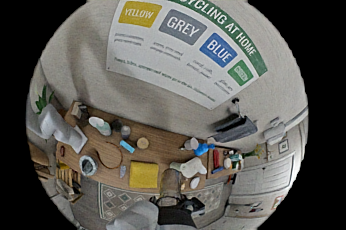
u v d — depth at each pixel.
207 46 0.155
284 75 0.086
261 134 0.561
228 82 0.232
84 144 0.373
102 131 0.380
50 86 0.236
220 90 0.269
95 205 0.582
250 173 1.412
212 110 0.381
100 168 0.371
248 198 0.973
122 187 0.381
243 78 0.200
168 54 0.194
